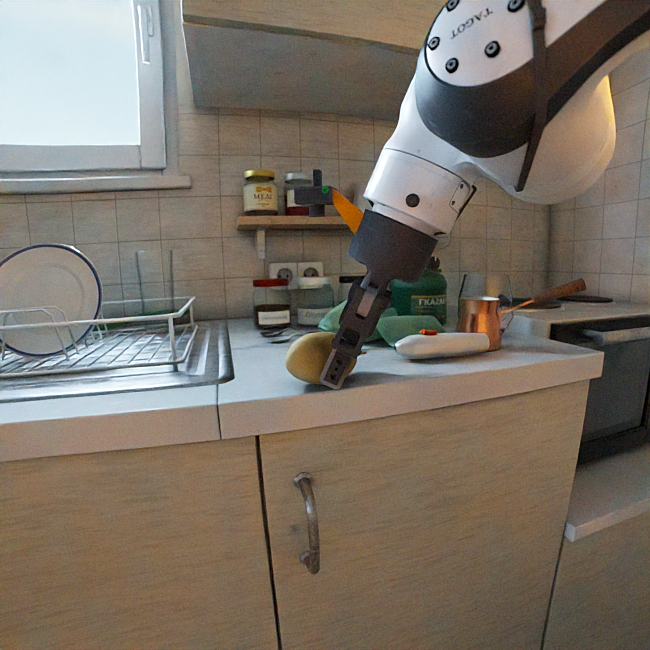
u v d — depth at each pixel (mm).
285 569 407
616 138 897
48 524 322
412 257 321
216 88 723
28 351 483
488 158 215
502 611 546
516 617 561
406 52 612
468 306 513
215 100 780
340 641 455
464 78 168
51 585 332
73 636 348
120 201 793
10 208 726
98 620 353
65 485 321
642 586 669
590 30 141
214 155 834
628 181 882
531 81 156
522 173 220
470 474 461
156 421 323
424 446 431
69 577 336
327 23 550
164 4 807
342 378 353
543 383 451
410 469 431
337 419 374
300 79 707
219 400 346
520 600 554
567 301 882
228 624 400
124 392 366
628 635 687
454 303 909
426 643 506
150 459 341
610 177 928
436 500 452
